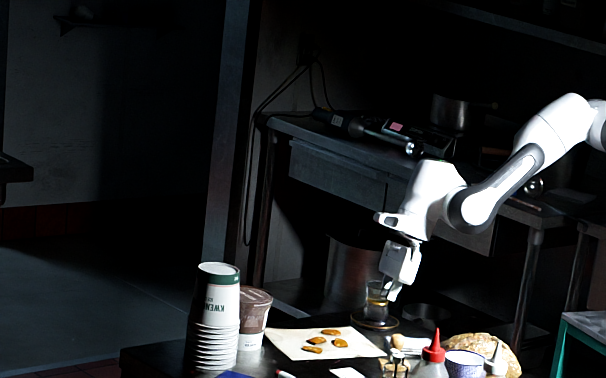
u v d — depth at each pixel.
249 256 5.295
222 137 5.086
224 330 2.608
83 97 6.093
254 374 2.644
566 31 4.740
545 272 5.305
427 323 5.000
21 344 4.968
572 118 3.028
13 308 5.288
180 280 5.963
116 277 5.846
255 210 5.238
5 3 5.655
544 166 3.021
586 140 3.138
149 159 6.484
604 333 3.356
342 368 2.759
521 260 5.371
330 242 5.250
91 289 5.649
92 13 5.877
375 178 4.686
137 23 6.058
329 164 4.862
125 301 5.589
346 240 5.210
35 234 6.134
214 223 5.194
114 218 6.435
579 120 3.036
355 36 5.330
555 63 5.118
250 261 5.308
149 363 2.599
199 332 2.602
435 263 5.660
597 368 5.104
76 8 5.836
